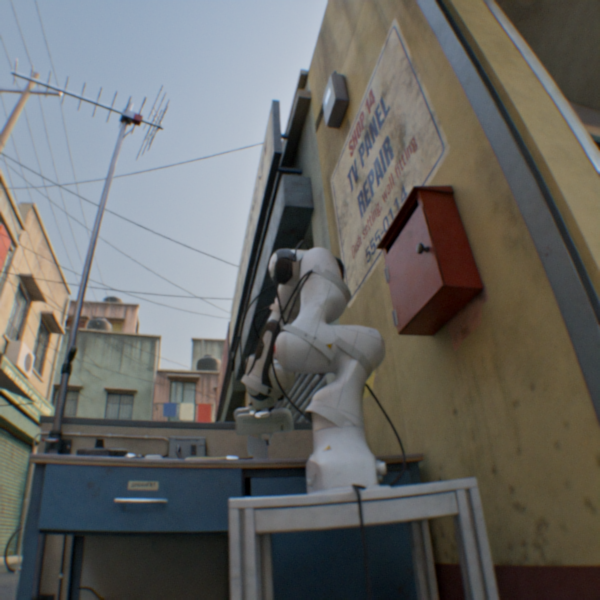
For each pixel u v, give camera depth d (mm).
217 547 1449
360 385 927
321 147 2753
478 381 1059
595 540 665
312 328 964
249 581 598
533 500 826
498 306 1003
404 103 1564
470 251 1119
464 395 1113
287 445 1712
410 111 1513
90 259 1844
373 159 1855
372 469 751
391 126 1677
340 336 960
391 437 1520
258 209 3578
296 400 3409
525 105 975
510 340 952
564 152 905
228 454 1641
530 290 898
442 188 1213
